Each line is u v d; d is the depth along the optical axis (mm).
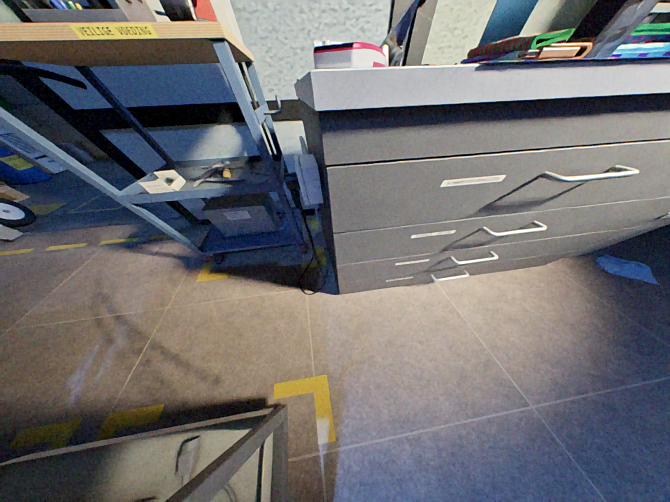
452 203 312
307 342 601
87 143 2389
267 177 635
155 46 313
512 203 339
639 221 509
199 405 488
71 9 256
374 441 429
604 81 171
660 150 275
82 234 1118
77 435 452
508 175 273
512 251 570
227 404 488
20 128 343
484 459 403
